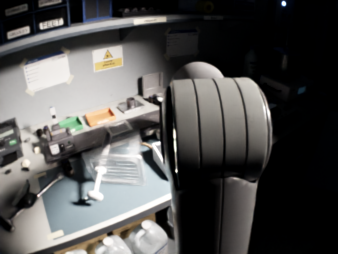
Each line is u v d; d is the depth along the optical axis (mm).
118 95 1196
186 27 1222
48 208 611
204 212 210
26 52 823
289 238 1456
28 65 854
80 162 797
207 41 1347
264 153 190
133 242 1137
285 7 1576
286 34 1818
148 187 715
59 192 670
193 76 282
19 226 536
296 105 1224
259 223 1600
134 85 1222
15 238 498
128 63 1141
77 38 934
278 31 1736
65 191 676
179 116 188
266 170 1433
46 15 742
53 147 781
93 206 638
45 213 594
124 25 789
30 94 917
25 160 757
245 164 195
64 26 695
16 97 881
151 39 1146
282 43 1840
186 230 227
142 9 854
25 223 550
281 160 1305
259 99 192
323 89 1796
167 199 680
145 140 920
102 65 1066
